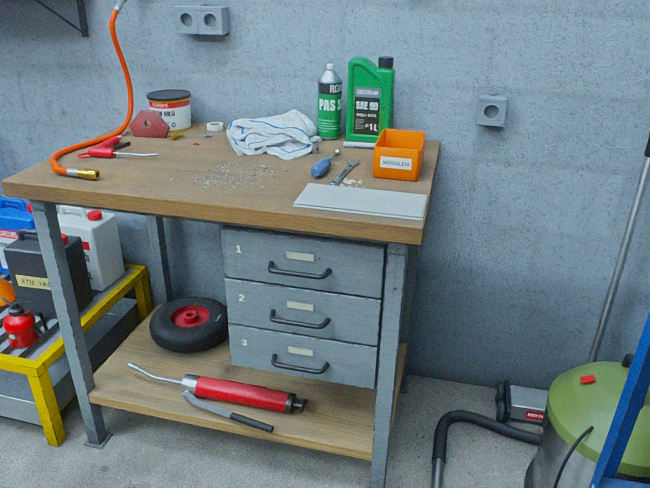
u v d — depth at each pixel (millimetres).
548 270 1665
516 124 1505
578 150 1494
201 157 1399
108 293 1846
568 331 1737
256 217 1120
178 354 1722
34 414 1603
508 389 1788
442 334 1852
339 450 1408
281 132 1471
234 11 1553
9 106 1871
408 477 1558
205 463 1592
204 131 1616
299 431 1445
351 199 1150
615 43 1361
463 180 1608
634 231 1552
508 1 1379
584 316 1701
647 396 1188
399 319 1192
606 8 1333
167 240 1955
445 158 1593
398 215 1088
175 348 1693
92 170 1232
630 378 847
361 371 1272
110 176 1268
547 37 1393
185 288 2030
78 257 1696
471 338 1832
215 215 1141
